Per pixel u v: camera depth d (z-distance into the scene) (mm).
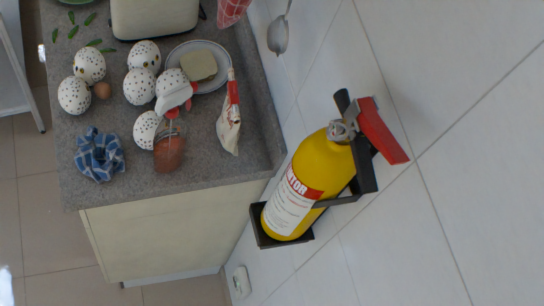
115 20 1149
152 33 1179
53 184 2143
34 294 1989
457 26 479
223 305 1887
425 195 569
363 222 726
